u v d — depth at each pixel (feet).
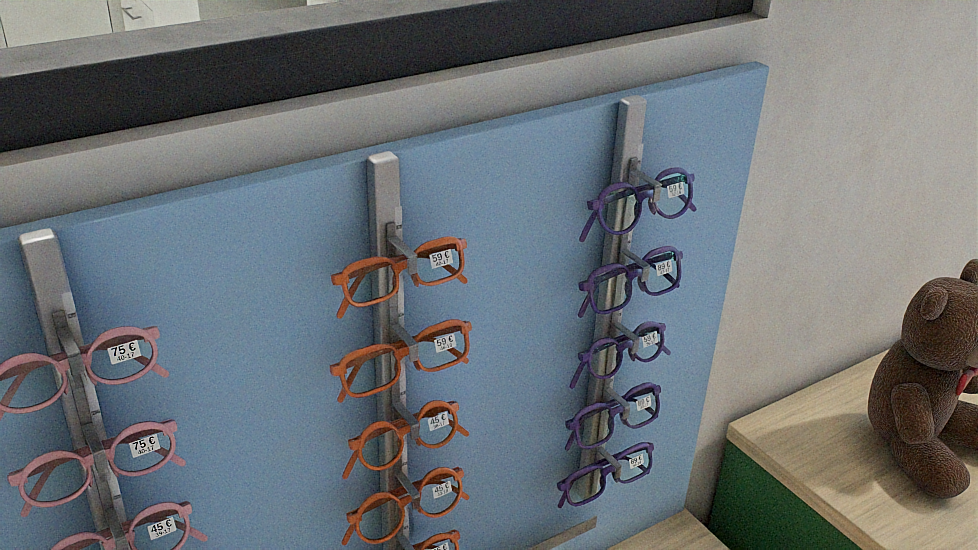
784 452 3.858
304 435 2.637
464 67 2.554
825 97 3.377
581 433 3.348
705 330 3.467
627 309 3.159
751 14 3.049
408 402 2.800
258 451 2.573
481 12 2.505
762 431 3.963
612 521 3.741
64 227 1.997
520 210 2.682
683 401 3.611
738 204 3.219
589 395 3.220
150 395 2.302
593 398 3.204
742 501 4.086
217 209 2.165
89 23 12.464
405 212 2.463
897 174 3.881
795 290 3.873
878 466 3.804
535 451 3.251
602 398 3.199
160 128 2.156
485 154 2.517
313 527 2.831
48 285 1.968
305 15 2.363
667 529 3.922
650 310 3.230
